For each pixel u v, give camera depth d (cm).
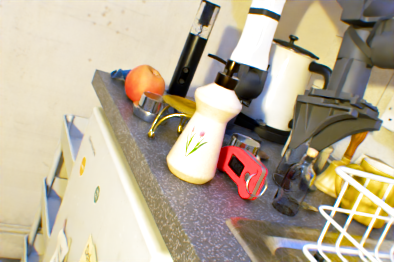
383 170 75.0
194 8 151.0
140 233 58.5
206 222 50.2
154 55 153.0
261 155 82.8
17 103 143.2
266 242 50.8
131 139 67.8
